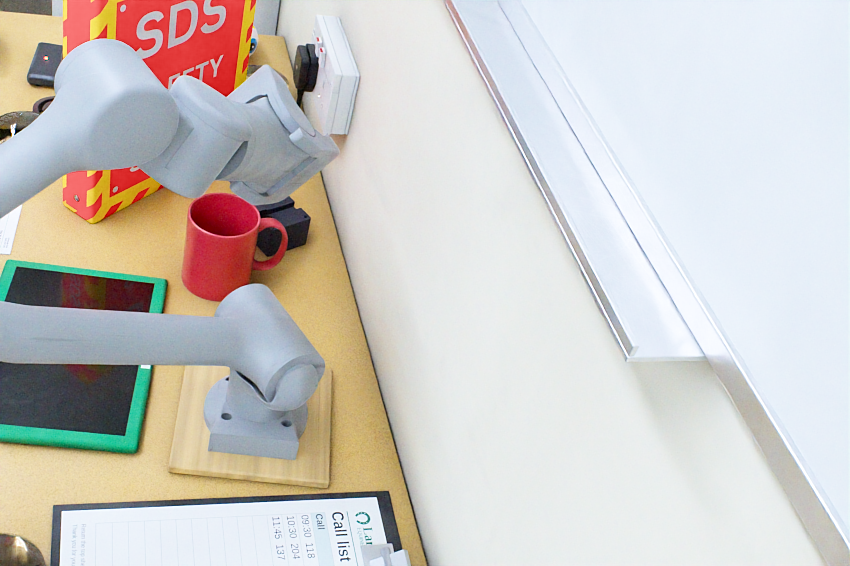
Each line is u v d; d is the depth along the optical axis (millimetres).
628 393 641
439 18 979
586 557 691
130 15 1104
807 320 468
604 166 638
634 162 613
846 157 446
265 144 834
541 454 758
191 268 1170
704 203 545
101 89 675
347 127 1291
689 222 558
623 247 593
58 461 980
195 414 1046
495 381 842
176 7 1160
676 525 589
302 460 1034
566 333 722
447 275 951
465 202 910
